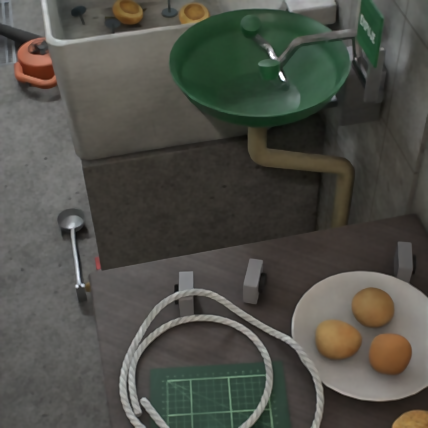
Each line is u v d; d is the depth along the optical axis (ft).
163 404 3.324
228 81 4.269
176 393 3.359
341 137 5.012
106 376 3.433
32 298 6.826
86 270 7.032
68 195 7.684
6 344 6.503
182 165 5.233
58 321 6.654
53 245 7.242
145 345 3.512
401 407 3.307
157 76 4.702
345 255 3.884
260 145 4.337
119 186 5.238
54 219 7.467
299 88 4.200
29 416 6.046
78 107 4.739
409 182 4.047
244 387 3.374
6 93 8.751
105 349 3.529
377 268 3.824
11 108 8.621
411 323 3.577
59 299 6.814
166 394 3.357
